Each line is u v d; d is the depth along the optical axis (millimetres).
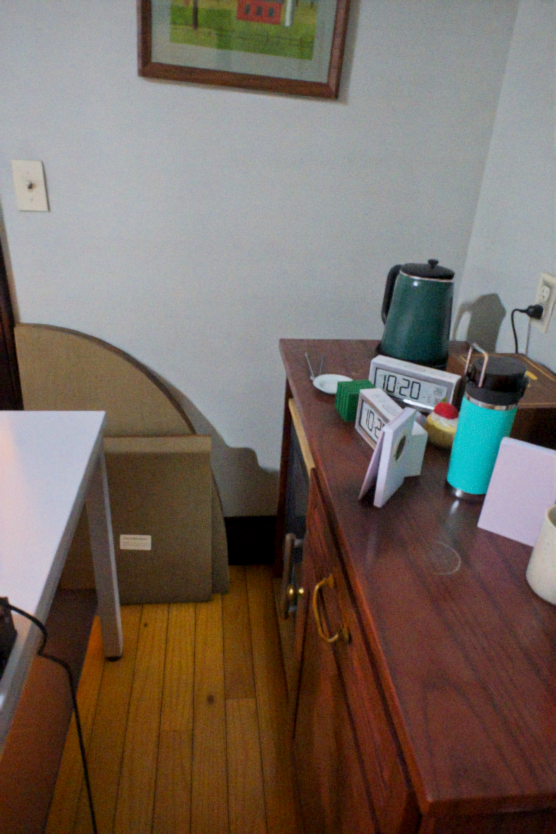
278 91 1337
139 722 1471
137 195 1429
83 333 1565
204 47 1289
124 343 1602
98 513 1388
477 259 1524
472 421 818
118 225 1457
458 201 1515
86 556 1734
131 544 1736
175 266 1519
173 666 1623
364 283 1592
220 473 1835
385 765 617
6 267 1477
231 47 1293
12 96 1307
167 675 1596
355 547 765
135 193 1426
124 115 1346
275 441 1801
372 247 1548
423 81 1377
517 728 547
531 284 1272
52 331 1515
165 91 1332
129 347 1609
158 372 1653
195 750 1414
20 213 1421
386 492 845
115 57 1293
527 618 670
